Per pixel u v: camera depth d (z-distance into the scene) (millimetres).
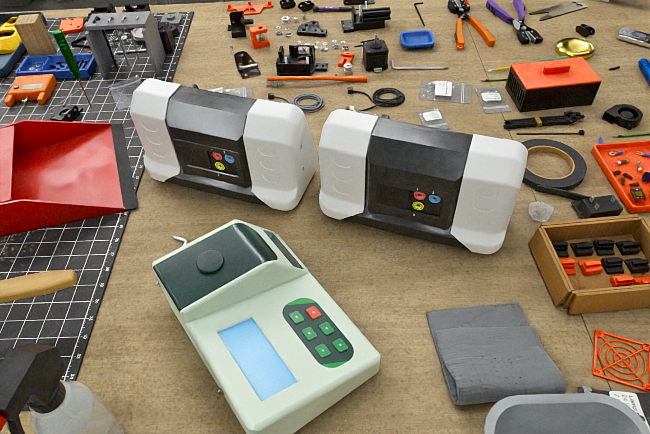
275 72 1006
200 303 554
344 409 562
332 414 558
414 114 899
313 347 562
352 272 682
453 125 874
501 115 887
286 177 711
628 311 626
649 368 575
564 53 991
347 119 656
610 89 922
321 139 665
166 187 805
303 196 779
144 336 632
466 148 613
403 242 712
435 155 618
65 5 2914
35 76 992
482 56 1011
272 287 617
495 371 555
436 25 1098
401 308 642
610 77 946
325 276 679
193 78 1004
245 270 578
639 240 681
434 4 1160
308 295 618
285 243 679
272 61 1032
